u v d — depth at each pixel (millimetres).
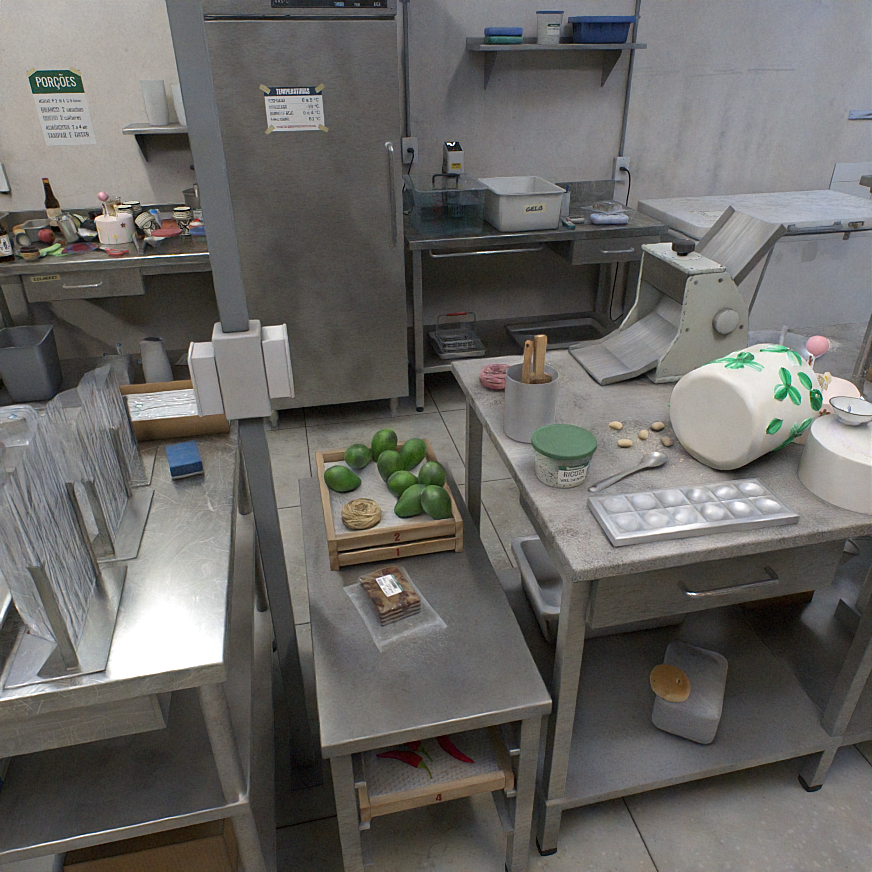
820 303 3546
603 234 3212
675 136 3722
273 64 2521
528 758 1334
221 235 1115
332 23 2500
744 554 1165
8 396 3173
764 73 3664
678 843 1617
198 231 2888
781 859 1585
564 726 1376
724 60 3586
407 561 1575
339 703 1240
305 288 2940
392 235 2861
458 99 3396
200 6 972
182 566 1169
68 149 3136
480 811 1687
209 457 1473
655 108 3627
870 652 1488
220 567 1166
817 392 1305
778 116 3794
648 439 1449
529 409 1397
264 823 1490
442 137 3464
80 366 3460
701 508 1208
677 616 1904
